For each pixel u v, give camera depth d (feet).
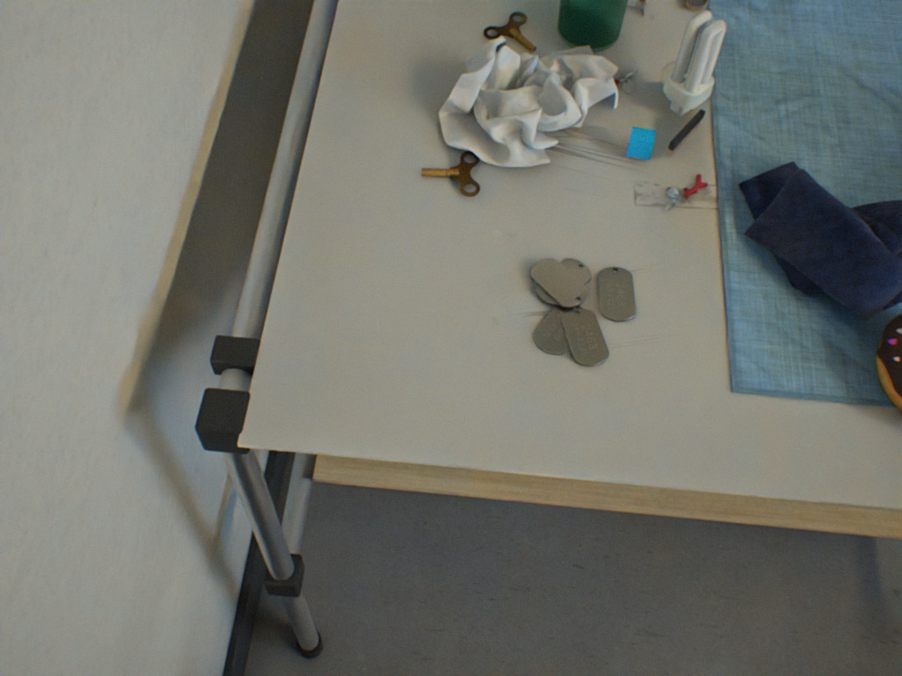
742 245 2.716
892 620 4.397
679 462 2.369
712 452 2.384
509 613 4.388
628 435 2.405
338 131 2.927
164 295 2.840
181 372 3.070
